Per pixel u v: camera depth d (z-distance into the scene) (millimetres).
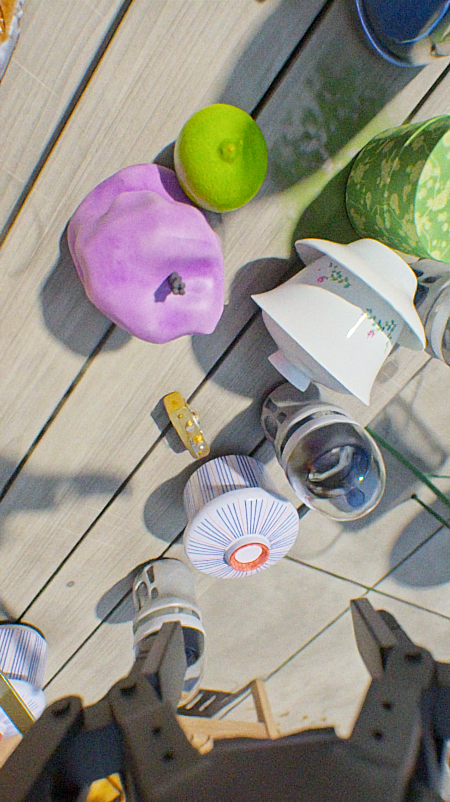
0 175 228
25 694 356
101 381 304
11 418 302
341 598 1589
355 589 1580
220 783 72
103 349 292
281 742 89
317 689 1968
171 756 83
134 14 207
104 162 236
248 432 361
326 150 260
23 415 303
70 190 239
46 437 317
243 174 204
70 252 256
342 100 247
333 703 2103
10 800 82
